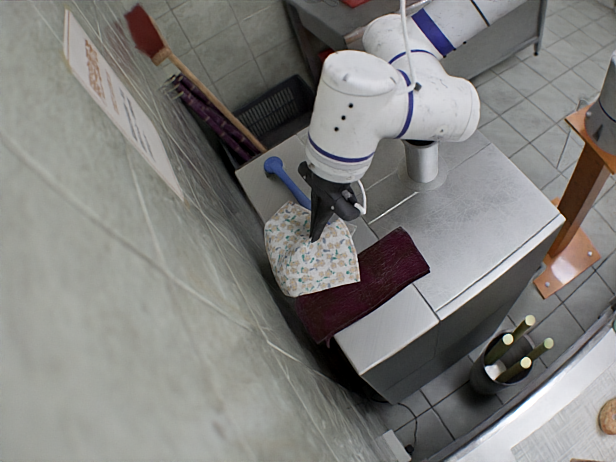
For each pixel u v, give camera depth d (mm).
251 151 2315
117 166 356
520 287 986
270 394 394
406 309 718
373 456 727
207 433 215
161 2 1559
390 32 610
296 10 1881
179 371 237
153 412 177
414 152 744
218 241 665
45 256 164
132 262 271
